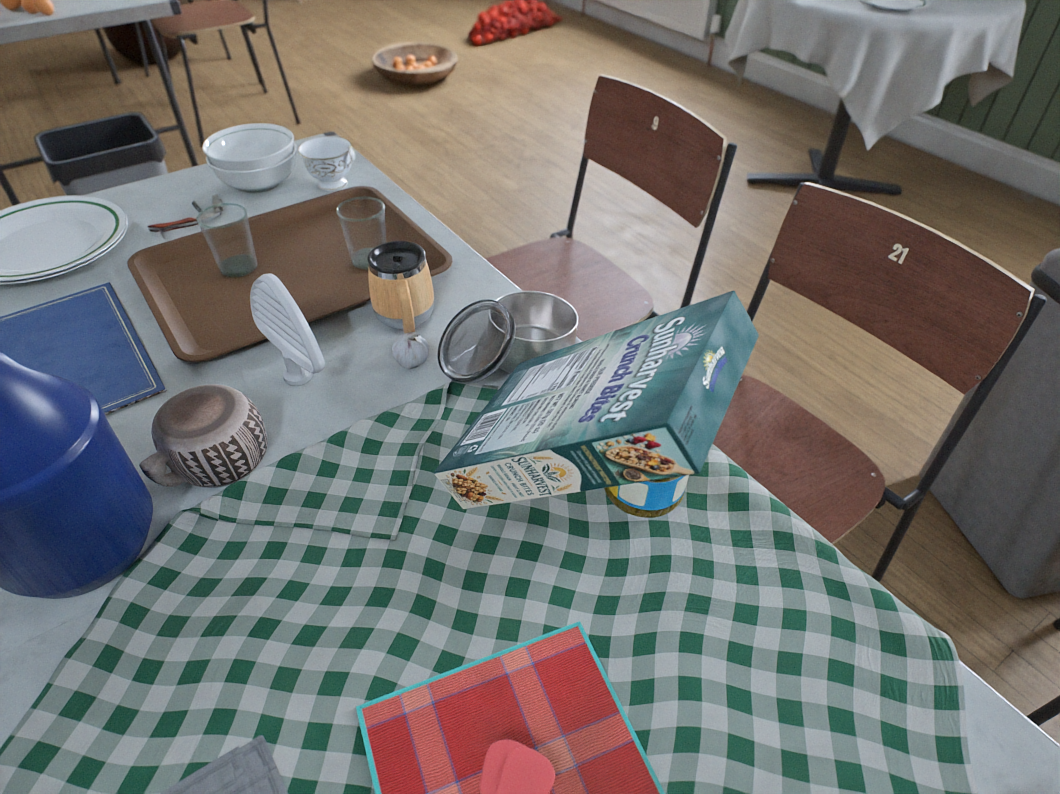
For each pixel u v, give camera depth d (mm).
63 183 2048
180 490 816
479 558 752
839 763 606
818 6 2174
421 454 857
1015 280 996
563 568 743
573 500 808
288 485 818
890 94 2241
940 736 622
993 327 1036
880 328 1182
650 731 624
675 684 655
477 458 715
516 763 580
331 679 657
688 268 2467
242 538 768
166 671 661
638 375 653
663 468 587
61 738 617
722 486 815
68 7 2144
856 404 1983
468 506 764
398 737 617
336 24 4380
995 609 1529
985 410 1537
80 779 593
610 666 667
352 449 854
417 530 777
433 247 1154
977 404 1093
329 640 684
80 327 1023
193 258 1156
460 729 622
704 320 666
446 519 788
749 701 644
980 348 1058
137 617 700
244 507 793
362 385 945
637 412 595
